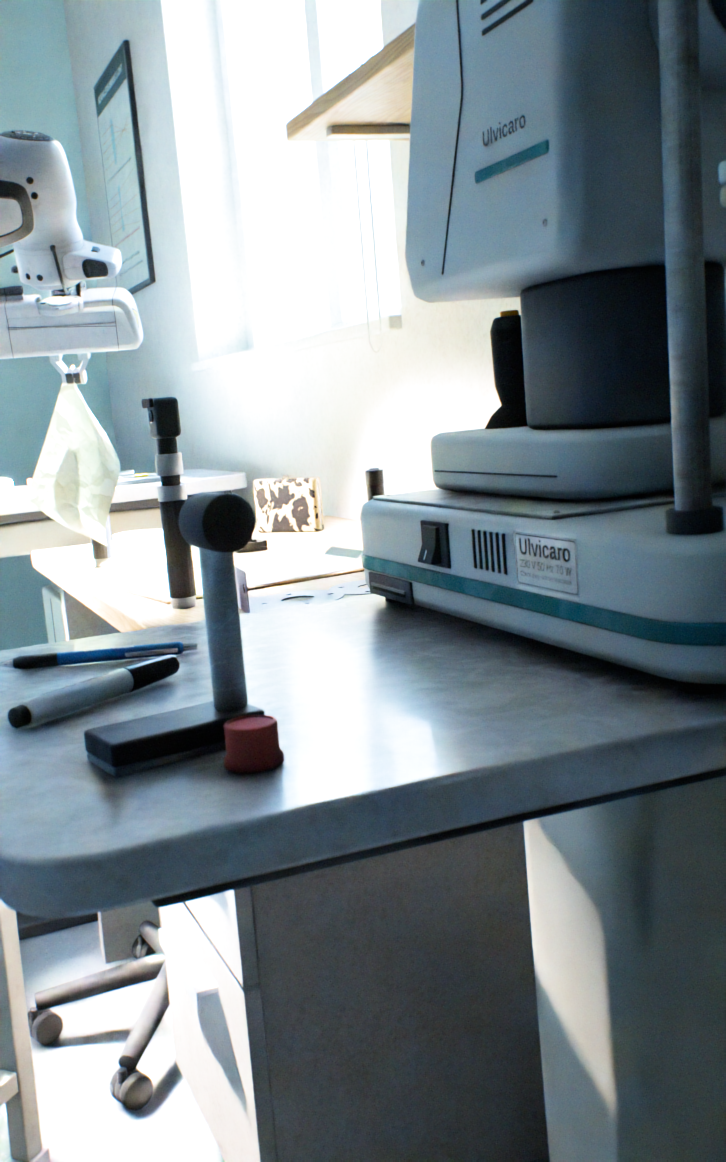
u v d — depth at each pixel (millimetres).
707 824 791
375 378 1956
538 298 813
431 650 779
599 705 614
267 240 2820
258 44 2925
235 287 2960
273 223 2767
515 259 751
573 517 723
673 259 588
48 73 3881
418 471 1848
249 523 591
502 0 727
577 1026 845
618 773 554
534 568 716
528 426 858
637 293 756
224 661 602
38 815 518
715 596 591
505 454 841
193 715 602
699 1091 809
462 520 802
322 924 1217
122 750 563
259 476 2610
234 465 2779
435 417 1769
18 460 3958
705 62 687
